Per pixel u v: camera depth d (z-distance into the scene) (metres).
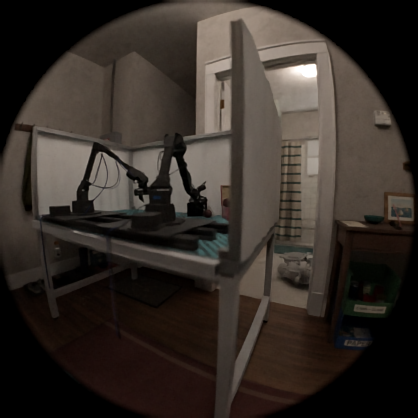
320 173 1.314
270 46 1.311
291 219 3.297
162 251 0.568
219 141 1.431
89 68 2.089
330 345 1.035
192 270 0.506
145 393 0.760
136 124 2.182
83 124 2.147
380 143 1.084
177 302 1.592
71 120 2.005
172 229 0.659
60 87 1.813
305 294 1.689
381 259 1.140
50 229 0.937
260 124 0.595
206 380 0.855
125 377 0.841
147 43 1.891
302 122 3.726
